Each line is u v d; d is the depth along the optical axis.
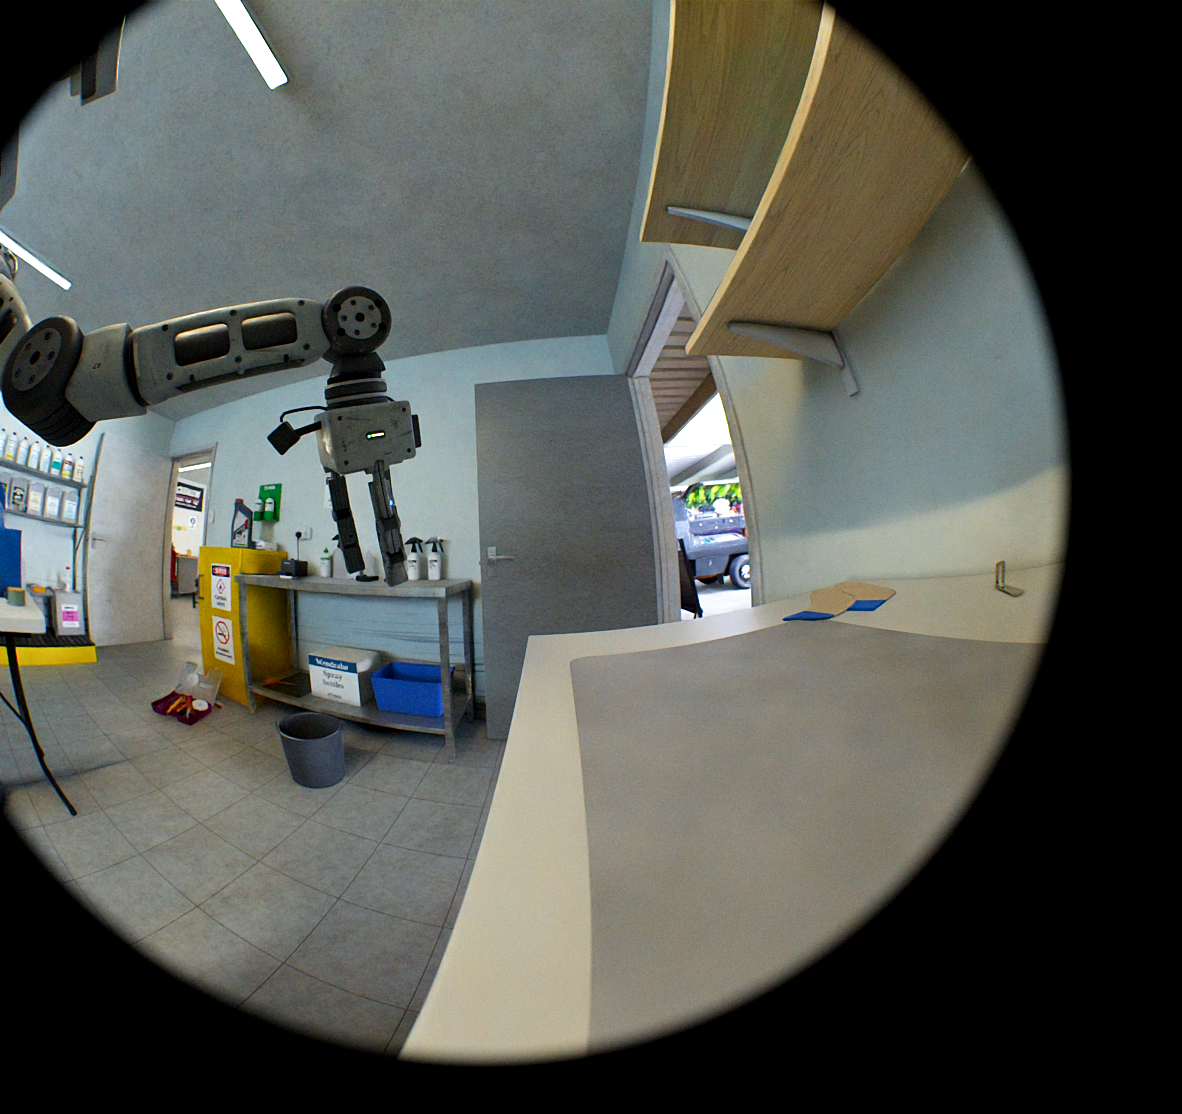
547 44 0.459
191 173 0.672
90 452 1.773
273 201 0.984
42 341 0.096
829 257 0.225
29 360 0.088
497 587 1.660
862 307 0.275
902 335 0.207
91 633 1.441
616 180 1.019
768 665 0.190
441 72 0.575
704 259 0.750
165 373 0.182
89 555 1.611
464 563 1.979
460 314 1.963
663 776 0.105
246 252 1.215
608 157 0.911
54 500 1.281
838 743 0.068
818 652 0.172
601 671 0.272
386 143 0.847
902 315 0.195
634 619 1.524
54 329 0.104
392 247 1.400
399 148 0.879
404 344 2.234
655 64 0.437
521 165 0.991
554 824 0.091
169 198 0.727
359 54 0.451
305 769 0.921
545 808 0.103
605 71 0.534
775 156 0.278
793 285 0.296
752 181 0.355
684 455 5.440
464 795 0.985
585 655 0.340
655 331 1.406
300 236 1.220
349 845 0.623
